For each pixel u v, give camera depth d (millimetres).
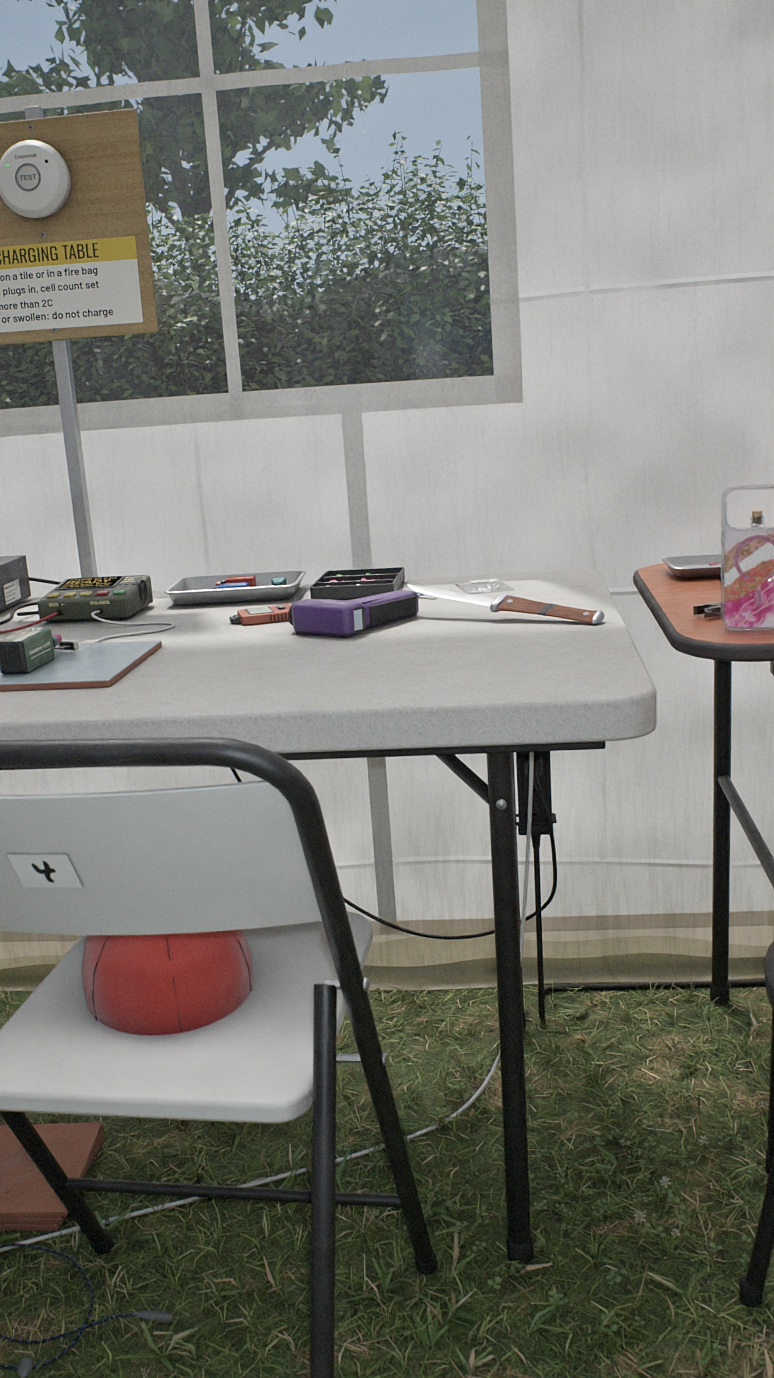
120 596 1712
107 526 2001
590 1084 1821
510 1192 1435
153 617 1727
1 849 931
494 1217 1545
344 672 1334
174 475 1969
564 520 1939
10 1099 1089
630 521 1930
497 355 1879
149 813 892
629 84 1759
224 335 1905
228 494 1972
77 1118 1815
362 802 2091
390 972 2163
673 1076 1825
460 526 1956
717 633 1403
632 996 2066
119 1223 1549
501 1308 1390
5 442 1977
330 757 1266
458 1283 1414
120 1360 1345
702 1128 1695
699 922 2096
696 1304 1373
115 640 1586
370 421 1922
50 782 2128
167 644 1540
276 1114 1050
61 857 927
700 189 1793
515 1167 1422
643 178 1793
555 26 1749
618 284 1838
